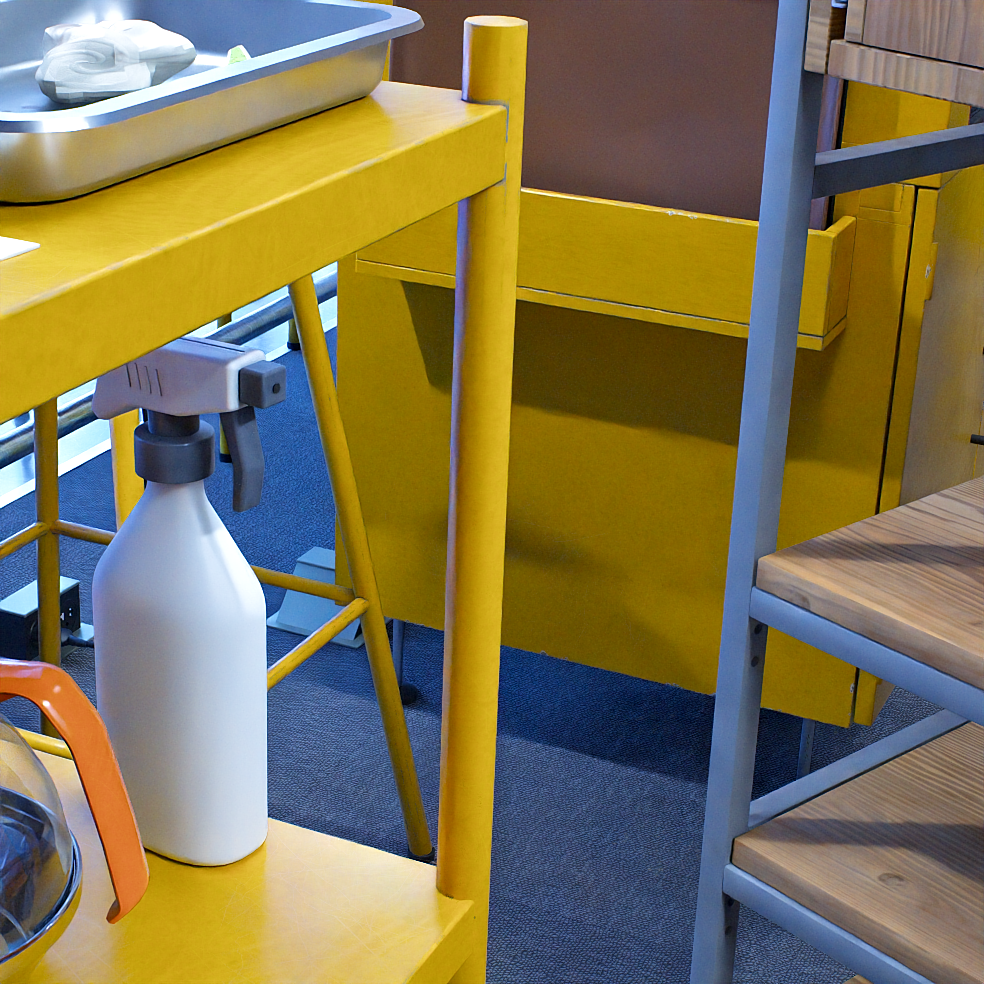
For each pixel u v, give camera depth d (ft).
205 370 2.715
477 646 2.787
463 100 2.514
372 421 6.417
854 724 6.889
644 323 5.895
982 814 4.758
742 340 5.782
